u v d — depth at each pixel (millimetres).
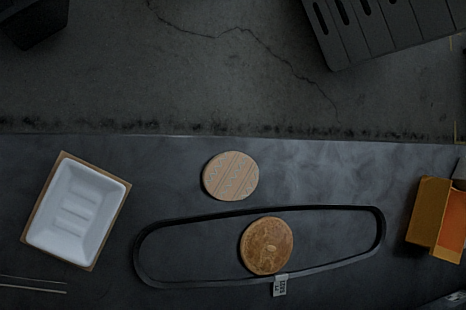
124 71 1329
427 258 696
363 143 620
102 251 455
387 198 644
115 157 462
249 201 535
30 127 1202
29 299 418
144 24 1355
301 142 569
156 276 482
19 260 414
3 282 406
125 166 467
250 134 1529
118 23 1316
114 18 1310
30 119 1201
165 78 1390
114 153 461
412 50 1929
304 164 572
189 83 1427
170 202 490
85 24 1269
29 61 1195
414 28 1154
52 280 429
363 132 1771
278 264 542
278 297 556
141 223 475
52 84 1229
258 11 1543
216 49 1469
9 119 1173
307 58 1641
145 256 476
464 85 2136
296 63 1617
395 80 1867
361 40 1406
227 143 521
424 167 686
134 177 471
